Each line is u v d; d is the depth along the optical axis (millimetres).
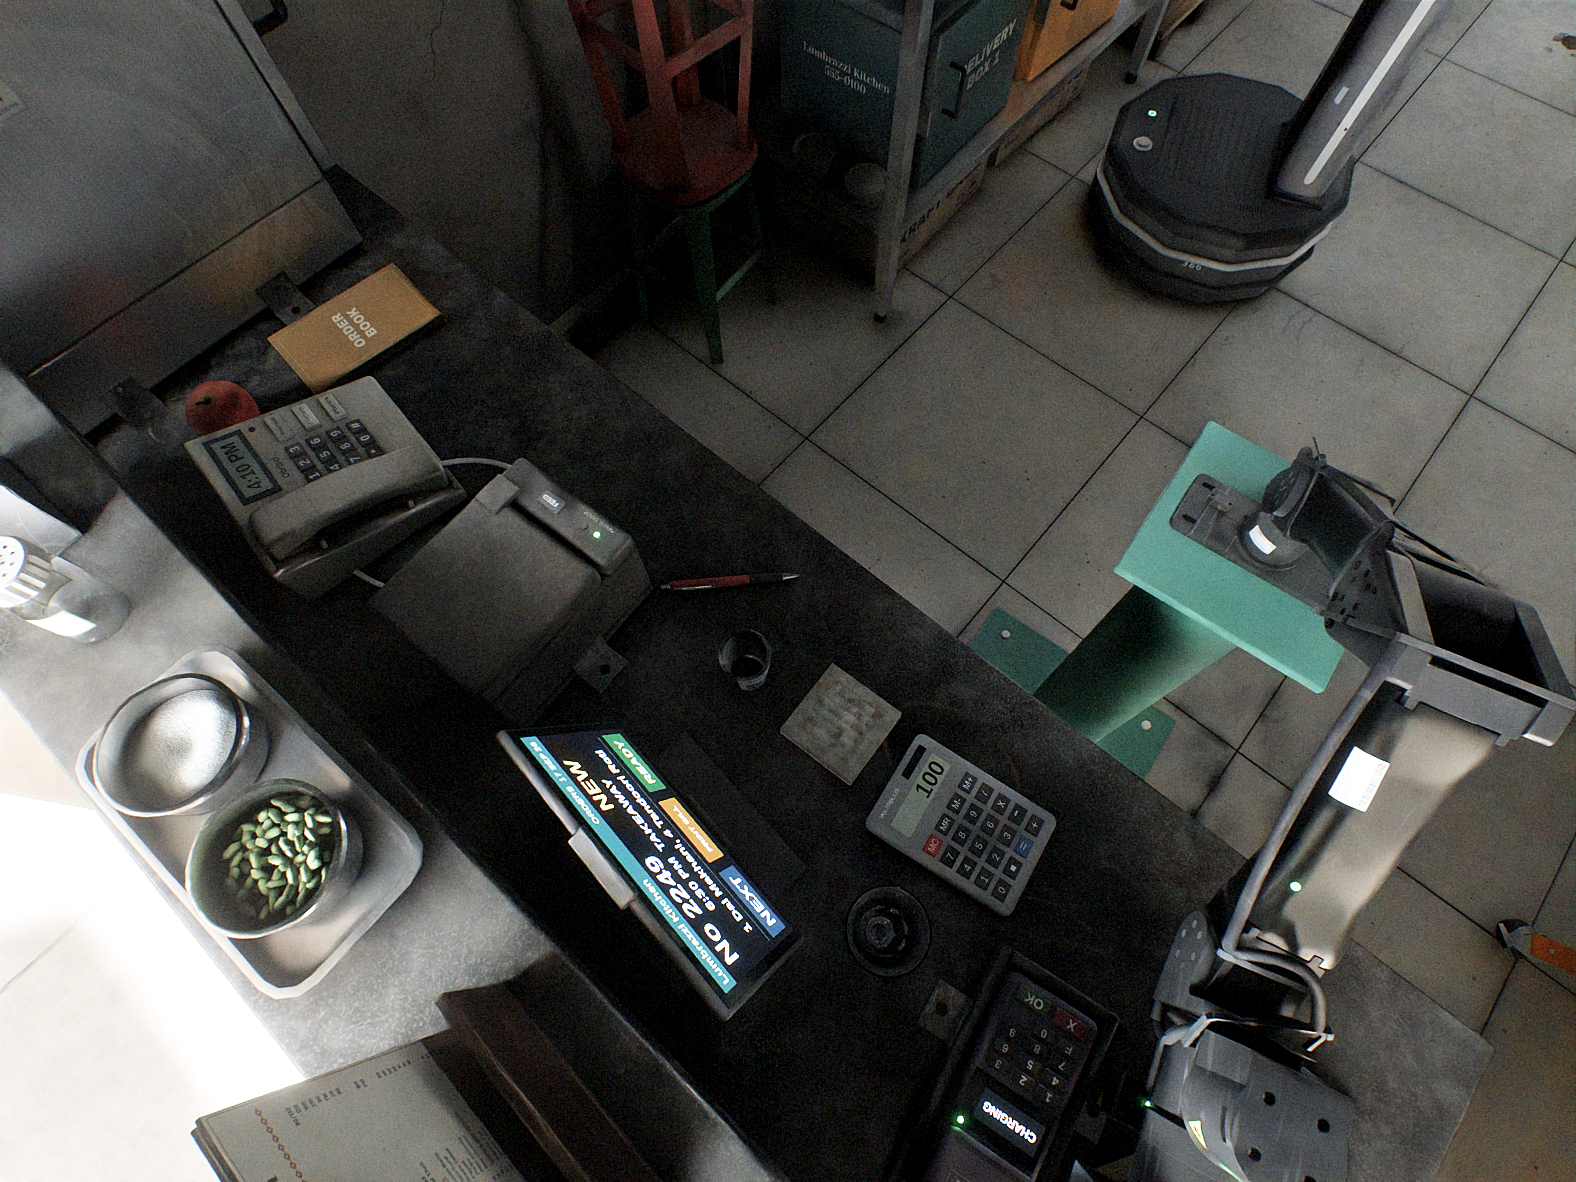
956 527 1877
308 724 533
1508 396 2017
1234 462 873
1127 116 2051
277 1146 291
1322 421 1990
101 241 773
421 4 1315
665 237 1987
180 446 877
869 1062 646
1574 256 2198
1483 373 2045
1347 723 432
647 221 2037
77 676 565
